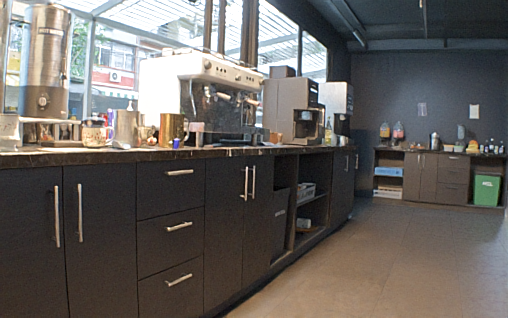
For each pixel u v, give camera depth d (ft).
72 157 3.618
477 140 18.472
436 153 18.137
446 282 8.358
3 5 3.602
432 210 18.026
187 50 6.670
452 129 19.223
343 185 14.098
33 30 4.215
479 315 6.438
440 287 8.074
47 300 3.452
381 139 21.067
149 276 4.921
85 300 3.918
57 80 4.379
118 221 4.391
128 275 4.551
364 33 17.482
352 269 9.575
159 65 6.627
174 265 5.392
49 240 3.499
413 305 7.207
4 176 3.030
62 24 4.429
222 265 6.599
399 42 18.385
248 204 7.364
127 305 4.530
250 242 7.518
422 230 13.816
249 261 7.520
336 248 11.515
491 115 18.017
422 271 9.246
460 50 18.324
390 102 21.111
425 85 19.984
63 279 3.651
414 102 20.356
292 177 9.832
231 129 6.921
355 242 12.216
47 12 4.250
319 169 12.838
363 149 22.040
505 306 6.672
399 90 20.805
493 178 16.756
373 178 20.152
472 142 17.313
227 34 24.610
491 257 10.045
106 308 4.206
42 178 3.419
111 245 4.291
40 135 5.157
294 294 7.948
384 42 18.732
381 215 16.761
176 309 5.451
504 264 9.312
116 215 4.359
